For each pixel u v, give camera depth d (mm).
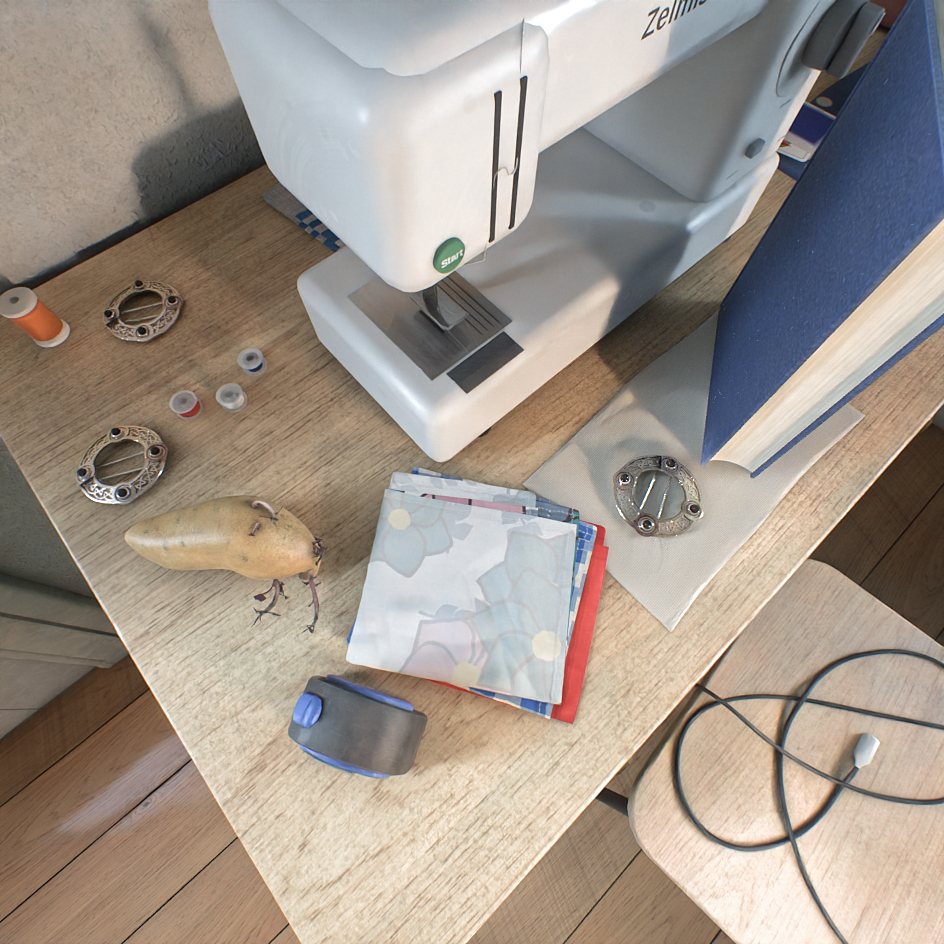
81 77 415
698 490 393
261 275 485
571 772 326
